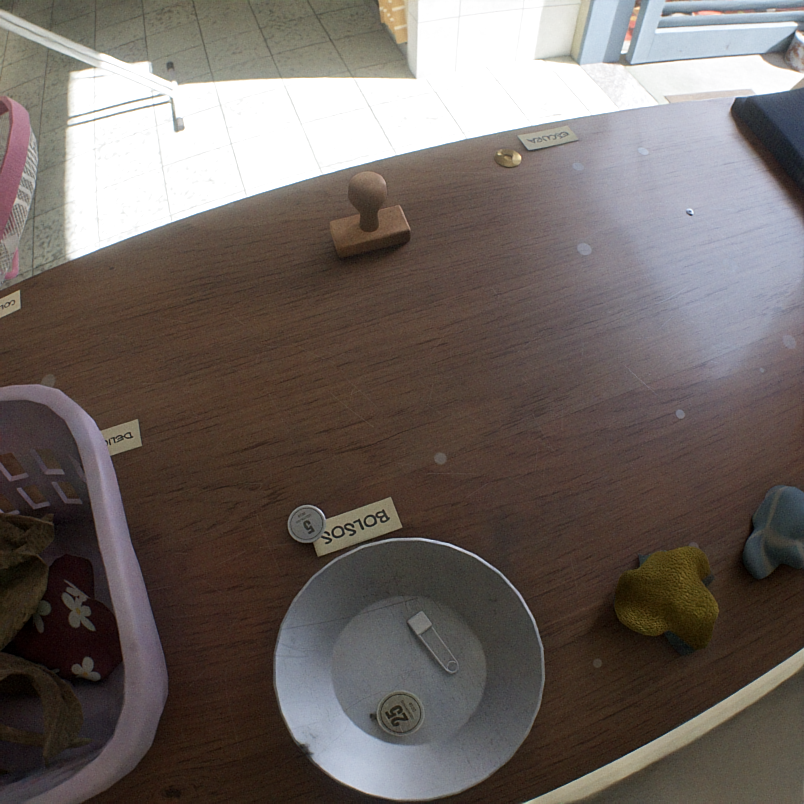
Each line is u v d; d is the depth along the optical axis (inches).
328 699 11.77
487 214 17.57
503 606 12.14
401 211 16.76
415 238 17.13
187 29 72.26
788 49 71.14
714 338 15.88
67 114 64.88
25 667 10.33
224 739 11.53
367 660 12.27
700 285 16.64
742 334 15.96
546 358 15.52
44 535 12.07
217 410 14.81
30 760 10.76
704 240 17.40
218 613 12.72
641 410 14.92
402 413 14.83
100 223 56.35
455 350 15.58
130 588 8.29
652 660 12.32
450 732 11.62
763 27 67.60
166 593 12.87
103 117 64.07
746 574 13.09
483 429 14.67
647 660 12.32
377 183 14.97
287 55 68.22
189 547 13.34
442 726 11.68
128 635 7.89
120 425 14.56
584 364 15.46
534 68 67.27
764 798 7.07
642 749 13.10
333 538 13.45
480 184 18.10
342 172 18.28
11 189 9.07
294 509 13.79
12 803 7.39
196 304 16.15
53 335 15.75
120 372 15.25
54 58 71.32
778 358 15.65
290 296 16.26
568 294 16.38
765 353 15.71
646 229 17.49
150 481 14.00
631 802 9.73
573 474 14.20
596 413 14.87
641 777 10.97
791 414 14.91
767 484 14.06
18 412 9.68
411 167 18.38
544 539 13.54
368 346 15.61
